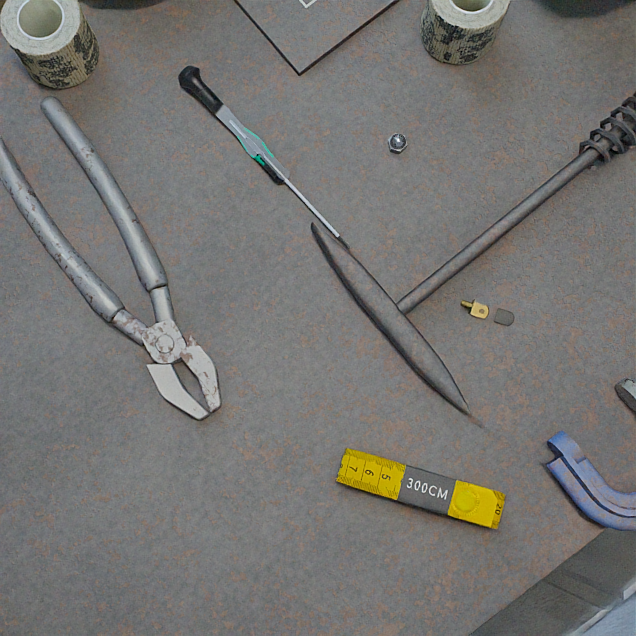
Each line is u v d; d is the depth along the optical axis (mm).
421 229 579
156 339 555
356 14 598
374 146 588
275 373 563
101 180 571
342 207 581
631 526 531
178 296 572
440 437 555
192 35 603
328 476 552
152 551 545
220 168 587
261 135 590
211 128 591
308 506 549
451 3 551
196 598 540
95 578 542
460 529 546
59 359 565
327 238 558
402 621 537
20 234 580
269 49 601
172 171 586
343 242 573
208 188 584
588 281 572
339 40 595
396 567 542
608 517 531
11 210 582
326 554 544
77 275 560
